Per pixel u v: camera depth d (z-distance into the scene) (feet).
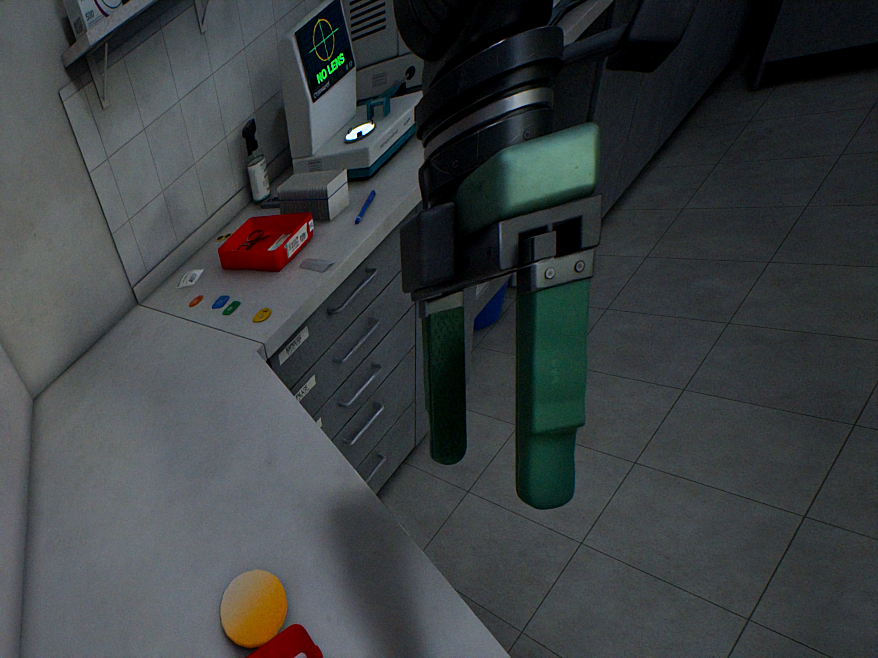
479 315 6.296
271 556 2.074
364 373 4.167
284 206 4.316
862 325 4.259
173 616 2.118
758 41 7.540
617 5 4.522
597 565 4.050
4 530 2.801
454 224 0.815
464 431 1.076
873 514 3.440
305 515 2.128
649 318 5.322
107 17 3.239
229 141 4.764
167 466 2.841
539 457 0.741
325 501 2.125
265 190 4.856
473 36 0.728
